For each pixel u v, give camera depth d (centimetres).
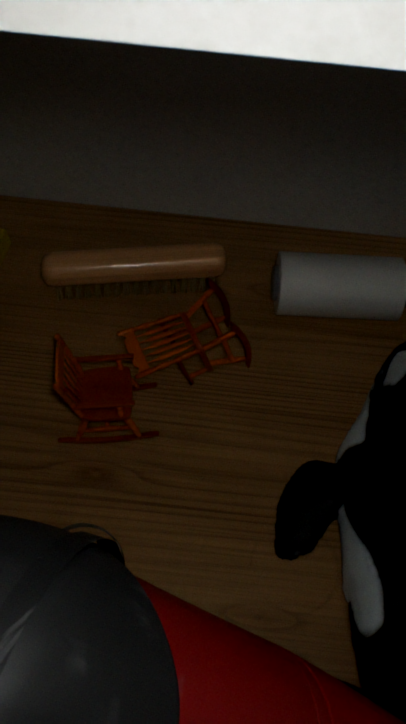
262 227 73.7
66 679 18.1
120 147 68.3
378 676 48.5
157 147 67.8
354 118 63.0
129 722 19.0
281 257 65.5
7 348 66.2
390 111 62.1
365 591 51.1
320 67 59.4
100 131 67.0
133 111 64.8
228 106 63.4
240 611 55.8
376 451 55.8
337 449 62.4
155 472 61.0
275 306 67.6
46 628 18.3
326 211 72.0
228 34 12.1
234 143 66.5
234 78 61.1
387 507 52.6
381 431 56.5
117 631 19.7
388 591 49.8
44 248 71.7
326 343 67.4
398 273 65.0
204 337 67.4
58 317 67.9
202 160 68.5
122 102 64.2
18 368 65.2
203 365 65.9
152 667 20.0
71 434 62.4
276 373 65.8
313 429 63.2
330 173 68.1
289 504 57.2
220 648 23.2
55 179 72.4
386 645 48.5
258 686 23.1
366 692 27.9
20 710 17.3
